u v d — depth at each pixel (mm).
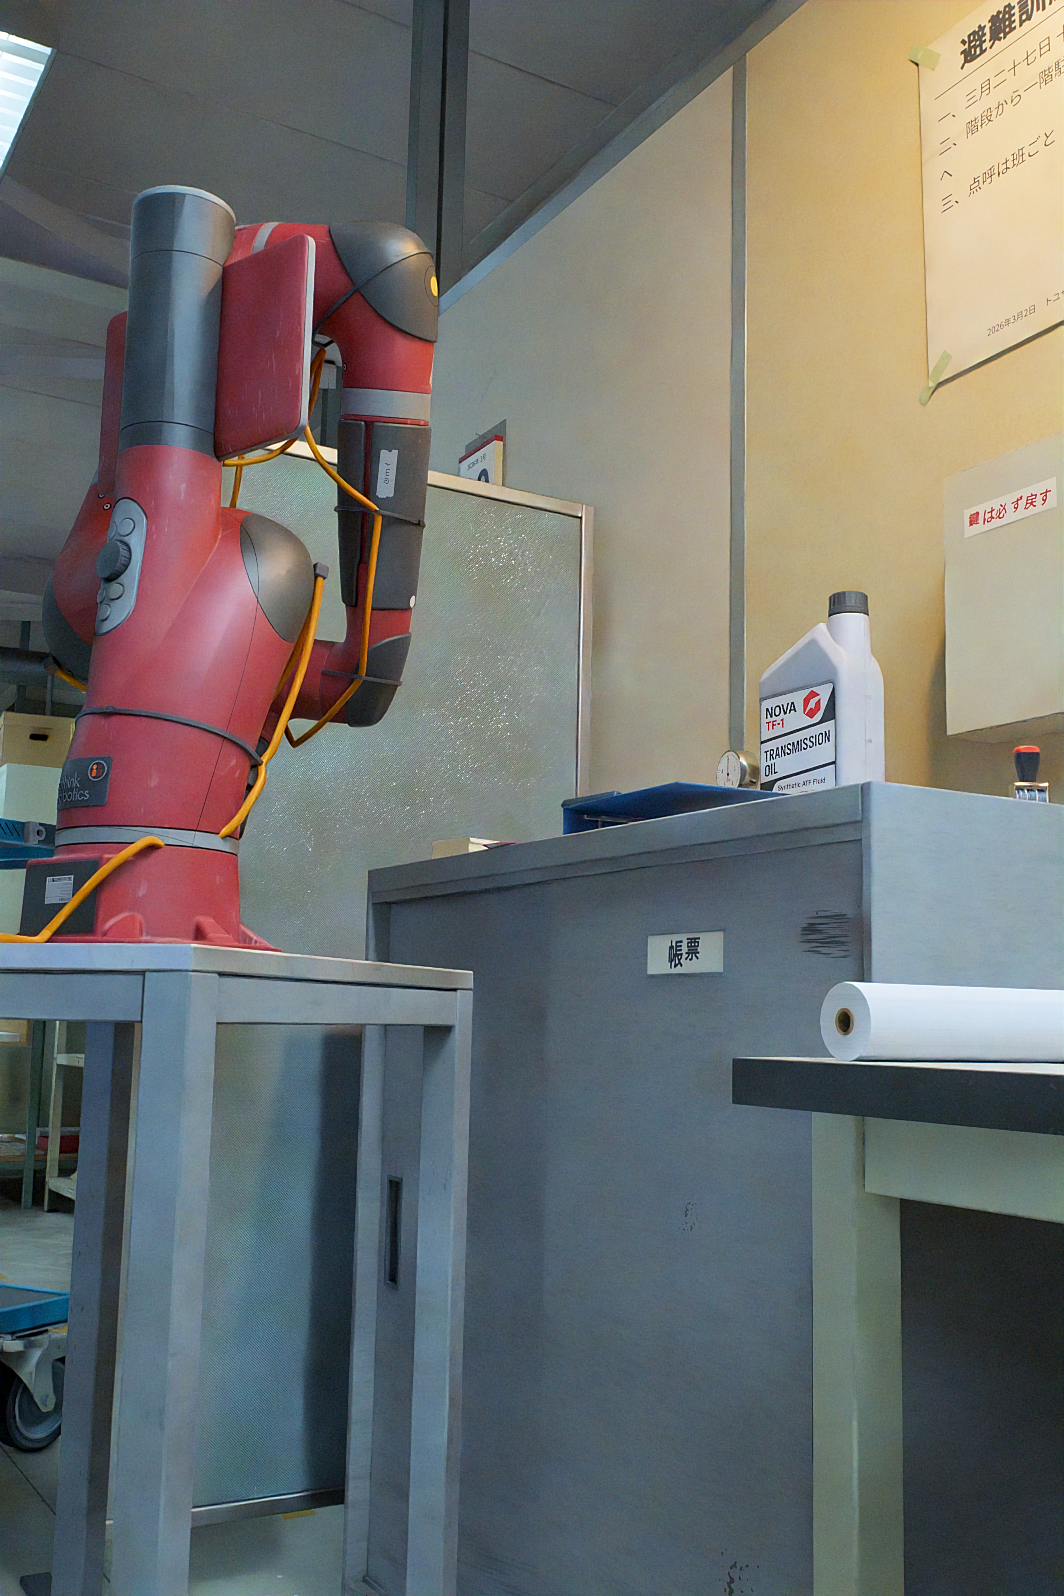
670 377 2206
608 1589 1313
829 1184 947
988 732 1543
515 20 3541
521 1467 1492
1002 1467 1100
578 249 2476
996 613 1526
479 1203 1612
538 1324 1488
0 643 9711
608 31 3573
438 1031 1269
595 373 2393
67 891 1094
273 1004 976
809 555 1897
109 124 3992
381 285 1441
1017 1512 1102
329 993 1050
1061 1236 1156
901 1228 1075
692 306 2173
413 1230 1740
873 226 1847
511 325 2659
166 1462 846
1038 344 1601
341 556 1527
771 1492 1142
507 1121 1576
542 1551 1408
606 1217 1366
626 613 2252
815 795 1159
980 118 1701
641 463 2253
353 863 2056
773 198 2028
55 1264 4316
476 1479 1565
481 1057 1636
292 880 2009
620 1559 1301
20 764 6780
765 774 1614
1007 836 1173
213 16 3550
